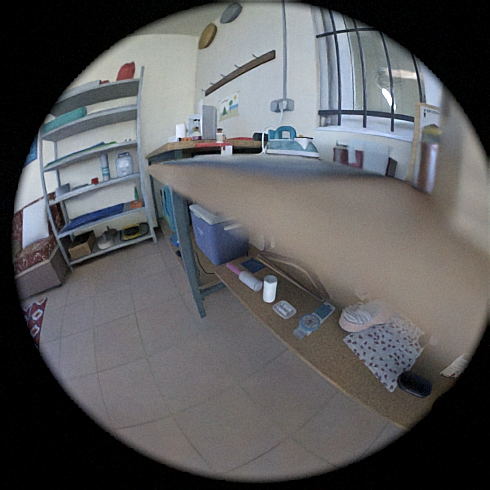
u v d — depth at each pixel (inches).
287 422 16.19
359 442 10.00
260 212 3.08
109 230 58.10
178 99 56.47
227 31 28.93
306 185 3.54
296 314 23.22
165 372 22.48
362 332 19.24
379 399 10.35
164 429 12.72
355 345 17.63
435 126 9.24
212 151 57.34
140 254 55.51
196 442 12.01
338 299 25.40
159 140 61.24
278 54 23.77
